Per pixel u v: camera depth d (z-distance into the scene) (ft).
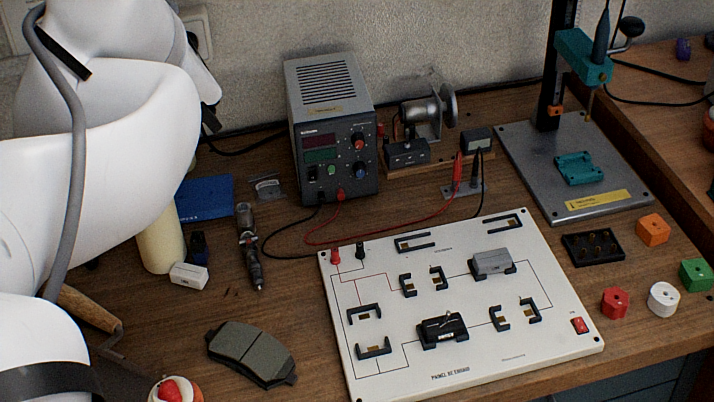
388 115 4.310
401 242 3.389
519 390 2.830
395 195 3.738
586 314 2.997
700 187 3.415
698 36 4.587
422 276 3.215
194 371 2.941
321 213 3.658
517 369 2.823
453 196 3.540
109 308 3.227
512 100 4.377
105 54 1.602
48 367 0.825
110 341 2.967
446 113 3.991
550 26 3.669
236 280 3.327
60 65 1.509
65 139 1.224
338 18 4.014
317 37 4.053
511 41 4.390
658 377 3.277
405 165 3.834
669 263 3.269
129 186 1.308
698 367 3.314
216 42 3.917
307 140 3.421
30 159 1.172
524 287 3.133
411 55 4.277
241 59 4.017
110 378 2.835
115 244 1.367
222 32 3.890
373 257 3.322
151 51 1.734
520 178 3.796
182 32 1.927
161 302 3.242
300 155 3.467
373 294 3.147
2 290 1.034
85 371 0.900
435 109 3.910
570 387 2.919
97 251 1.327
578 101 4.340
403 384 2.781
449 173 3.857
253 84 4.132
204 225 3.631
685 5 4.543
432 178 3.831
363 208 3.672
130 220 1.346
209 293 3.272
